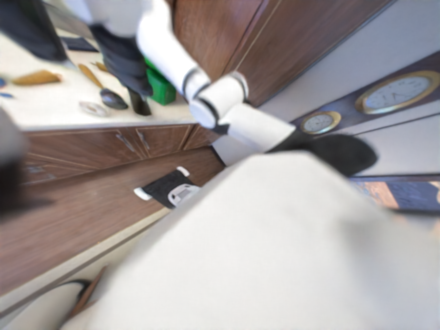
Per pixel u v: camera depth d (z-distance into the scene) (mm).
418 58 365
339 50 462
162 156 1268
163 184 1014
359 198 94
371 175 593
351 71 468
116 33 167
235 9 270
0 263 584
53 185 765
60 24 376
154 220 1024
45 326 487
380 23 378
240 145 1207
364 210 85
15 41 139
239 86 182
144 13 160
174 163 1322
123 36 173
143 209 1005
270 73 473
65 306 575
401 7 344
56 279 657
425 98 385
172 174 1092
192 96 201
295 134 168
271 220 51
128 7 146
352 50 441
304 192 66
